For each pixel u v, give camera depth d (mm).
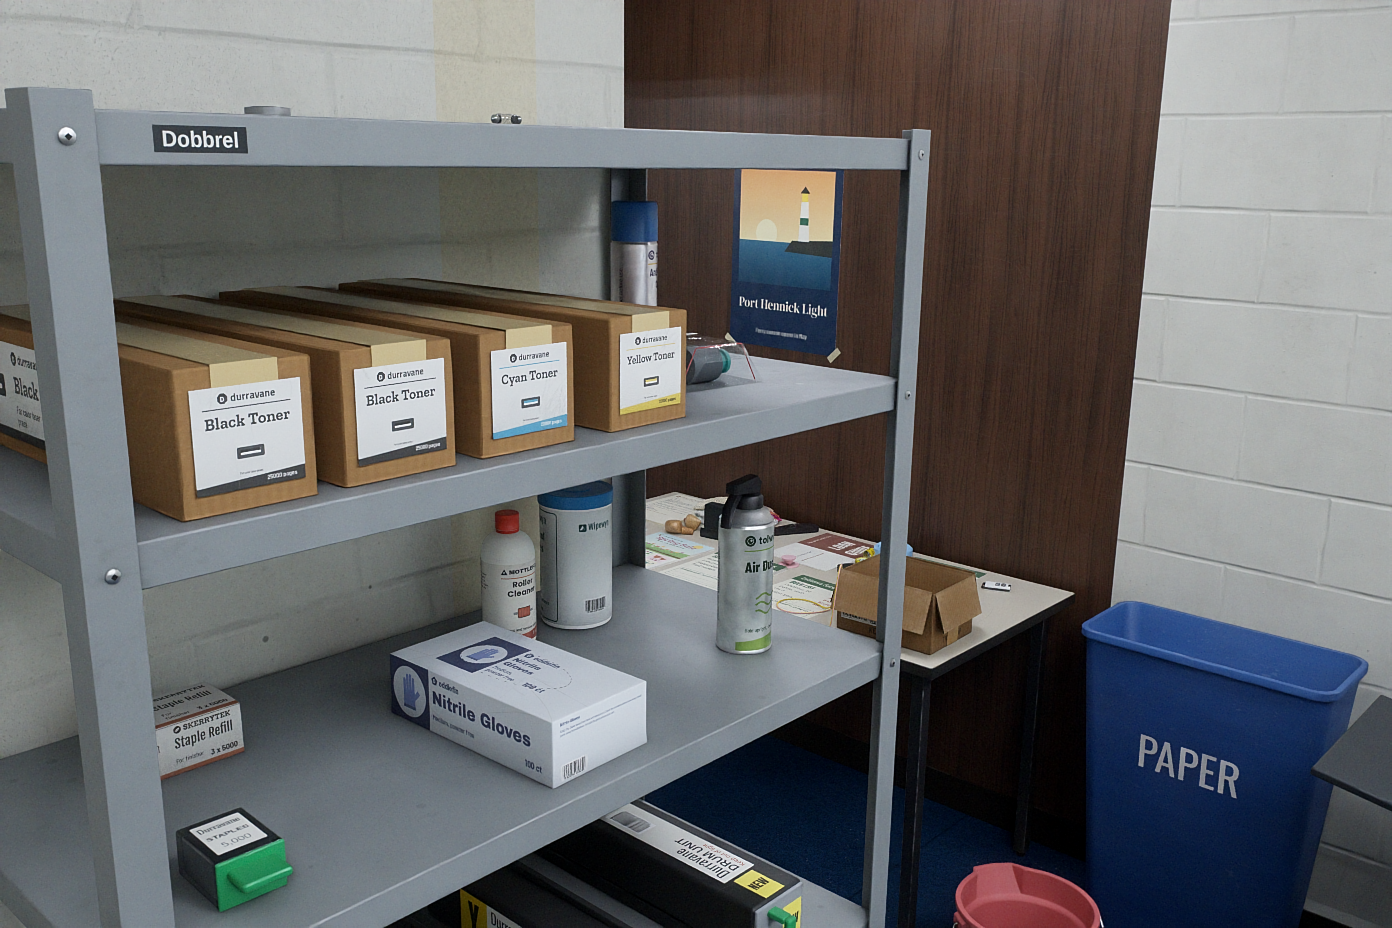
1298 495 2794
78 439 734
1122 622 3048
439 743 1219
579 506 1474
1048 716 3322
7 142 730
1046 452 3194
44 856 1014
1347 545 2742
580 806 1123
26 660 1198
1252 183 2747
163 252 1226
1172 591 3030
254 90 1266
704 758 1246
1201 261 2850
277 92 1284
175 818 1075
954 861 3310
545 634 1500
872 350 3503
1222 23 2733
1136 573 3085
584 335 1106
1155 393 2975
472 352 988
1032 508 3249
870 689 3715
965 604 2810
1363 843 2827
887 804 1523
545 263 1588
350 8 1328
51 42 1119
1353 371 2674
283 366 854
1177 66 2812
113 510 757
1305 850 2701
